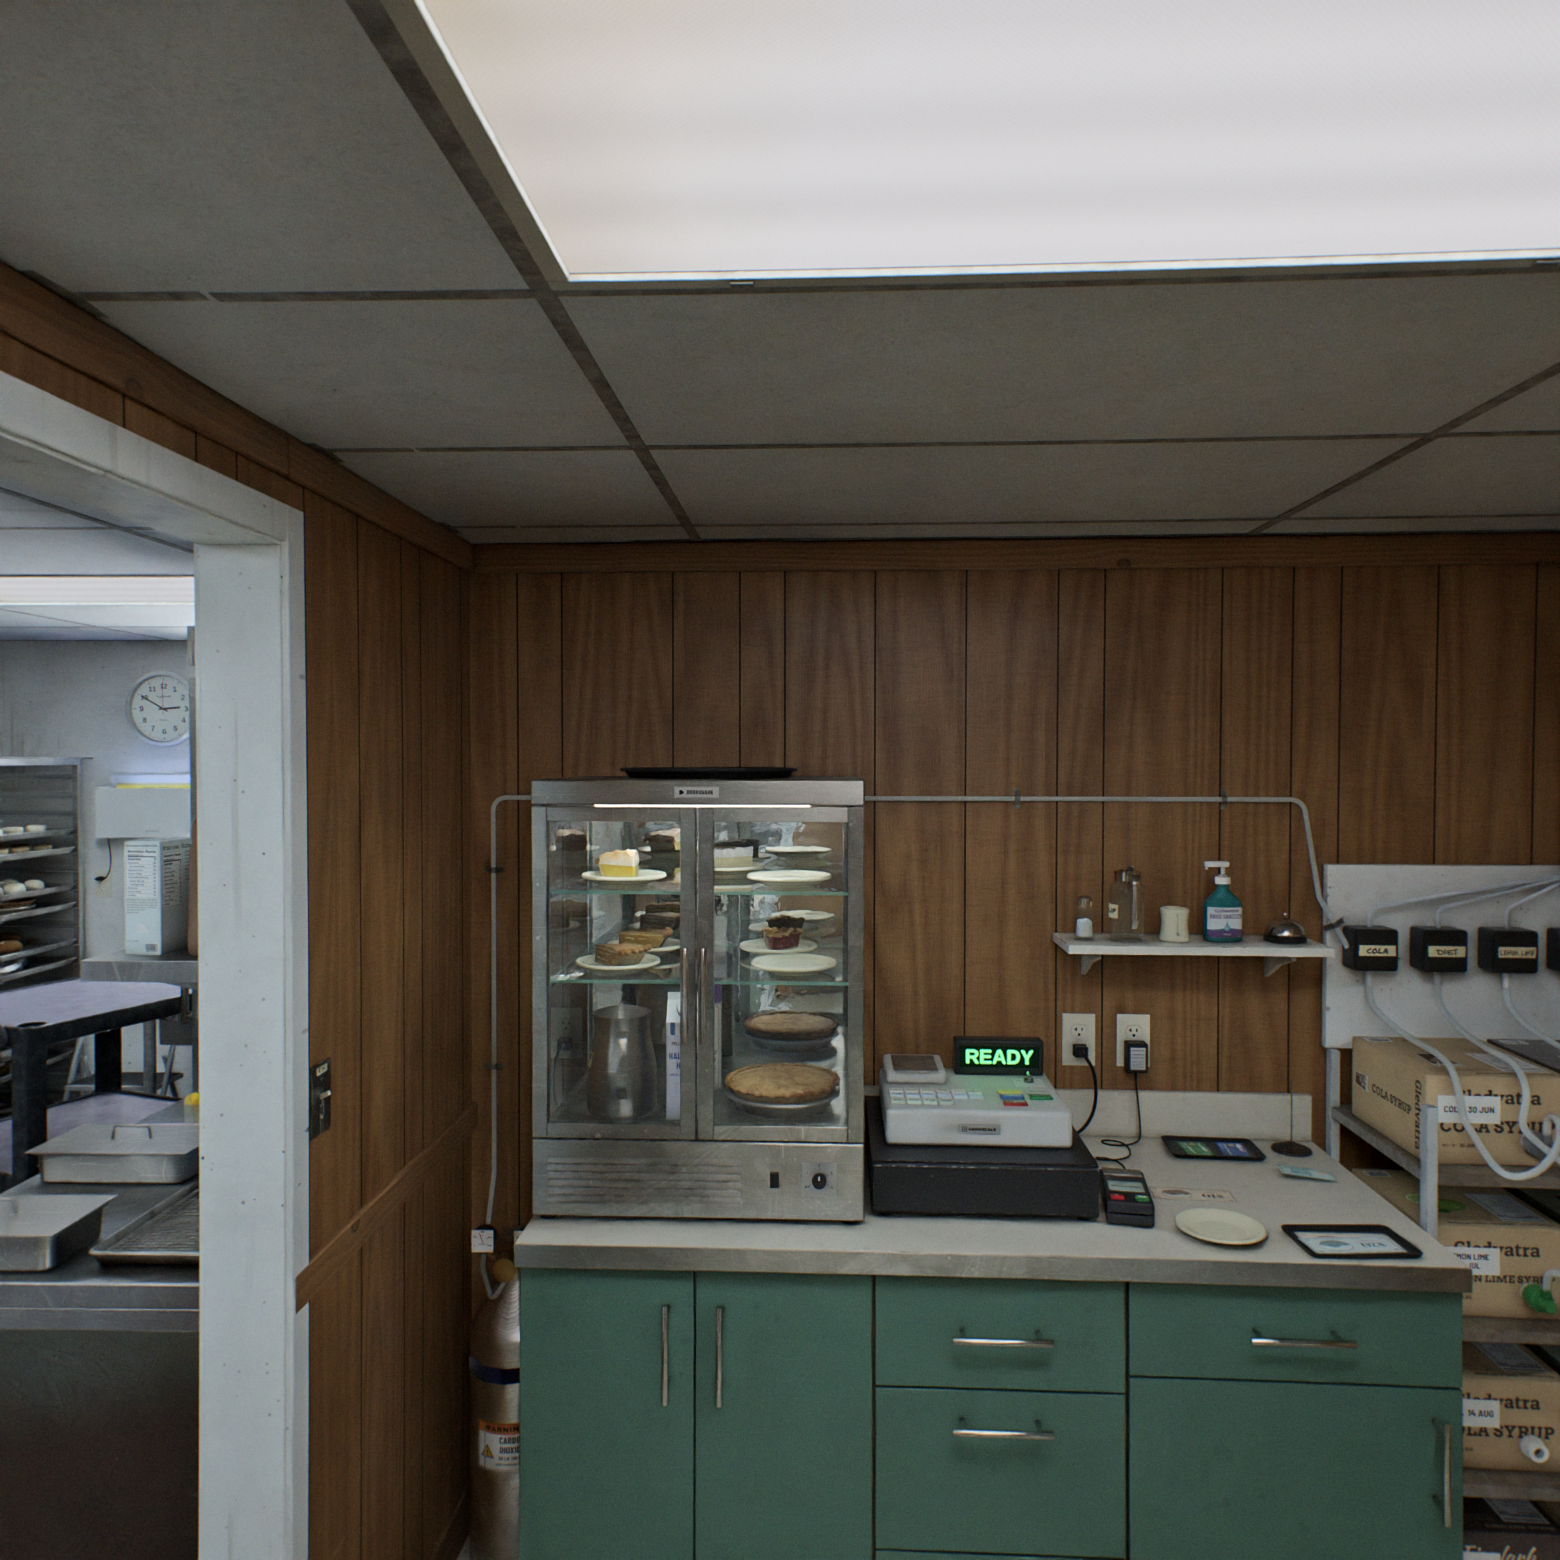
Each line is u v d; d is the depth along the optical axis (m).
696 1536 2.034
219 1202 1.770
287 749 1.753
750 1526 2.029
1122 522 2.420
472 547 2.634
